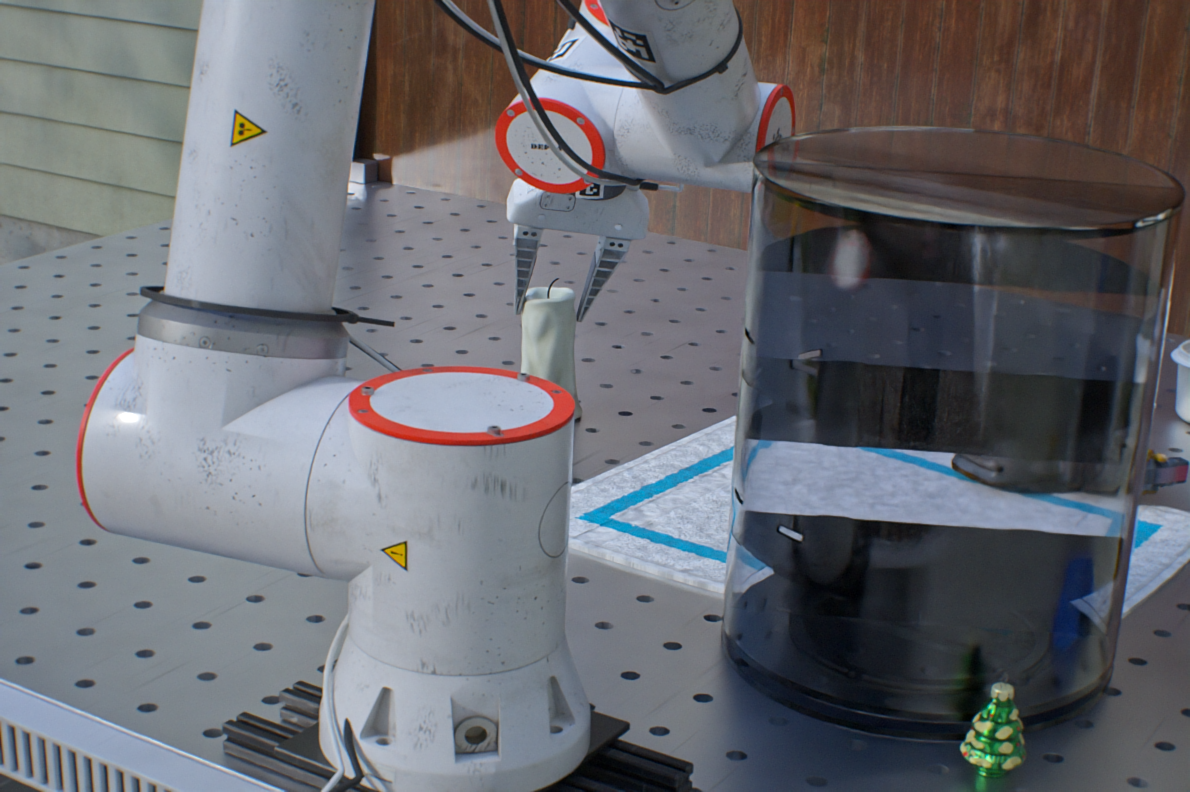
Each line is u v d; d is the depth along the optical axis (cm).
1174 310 200.6
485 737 105.6
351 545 103.4
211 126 105.4
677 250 222.8
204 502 105.6
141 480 106.6
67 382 172.3
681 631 131.8
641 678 125.2
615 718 114.9
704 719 120.5
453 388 106.6
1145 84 195.3
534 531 103.0
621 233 158.7
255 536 105.6
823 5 210.5
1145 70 194.9
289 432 104.3
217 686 121.4
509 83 233.8
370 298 200.1
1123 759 117.8
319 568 106.0
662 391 177.3
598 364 183.6
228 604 132.3
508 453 100.3
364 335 188.6
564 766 108.1
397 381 107.3
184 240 106.7
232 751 113.3
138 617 129.7
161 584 134.7
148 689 120.5
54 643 125.5
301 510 103.6
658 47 121.6
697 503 152.0
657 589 137.9
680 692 123.7
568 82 136.4
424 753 104.6
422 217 231.6
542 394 106.4
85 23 375.2
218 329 104.7
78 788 115.6
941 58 205.5
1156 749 119.1
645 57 123.0
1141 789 114.4
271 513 104.3
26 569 135.8
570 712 108.7
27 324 187.2
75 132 384.8
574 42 141.2
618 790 108.3
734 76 126.9
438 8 235.8
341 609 132.5
